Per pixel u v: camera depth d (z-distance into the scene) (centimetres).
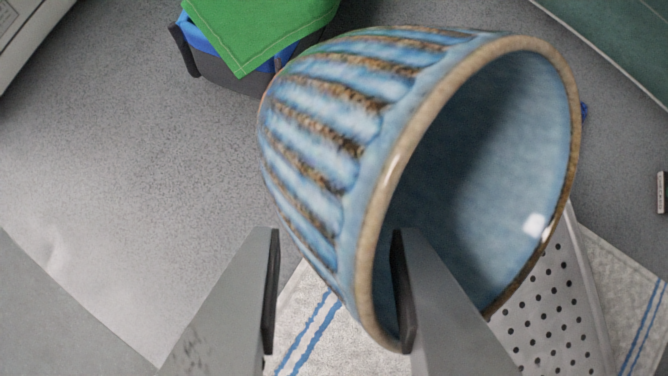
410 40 10.1
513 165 14.4
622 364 46.0
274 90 13.3
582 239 47.2
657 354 46.4
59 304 130.7
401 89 9.0
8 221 46.3
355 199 8.8
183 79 50.8
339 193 9.3
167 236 47.1
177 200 48.0
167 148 49.1
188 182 48.4
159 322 45.2
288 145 11.2
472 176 15.5
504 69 12.3
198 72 47.7
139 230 47.1
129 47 51.3
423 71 8.8
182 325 45.3
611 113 53.0
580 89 53.4
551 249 48.0
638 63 51.3
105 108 49.6
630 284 48.1
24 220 46.5
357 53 10.8
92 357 128.1
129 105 49.9
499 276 13.9
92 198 47.5
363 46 11.0
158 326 45.2
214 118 50.0
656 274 48.9
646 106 53.7
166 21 52.2
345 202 9.0
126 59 51.0
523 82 12.3
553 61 10.3
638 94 53.9
